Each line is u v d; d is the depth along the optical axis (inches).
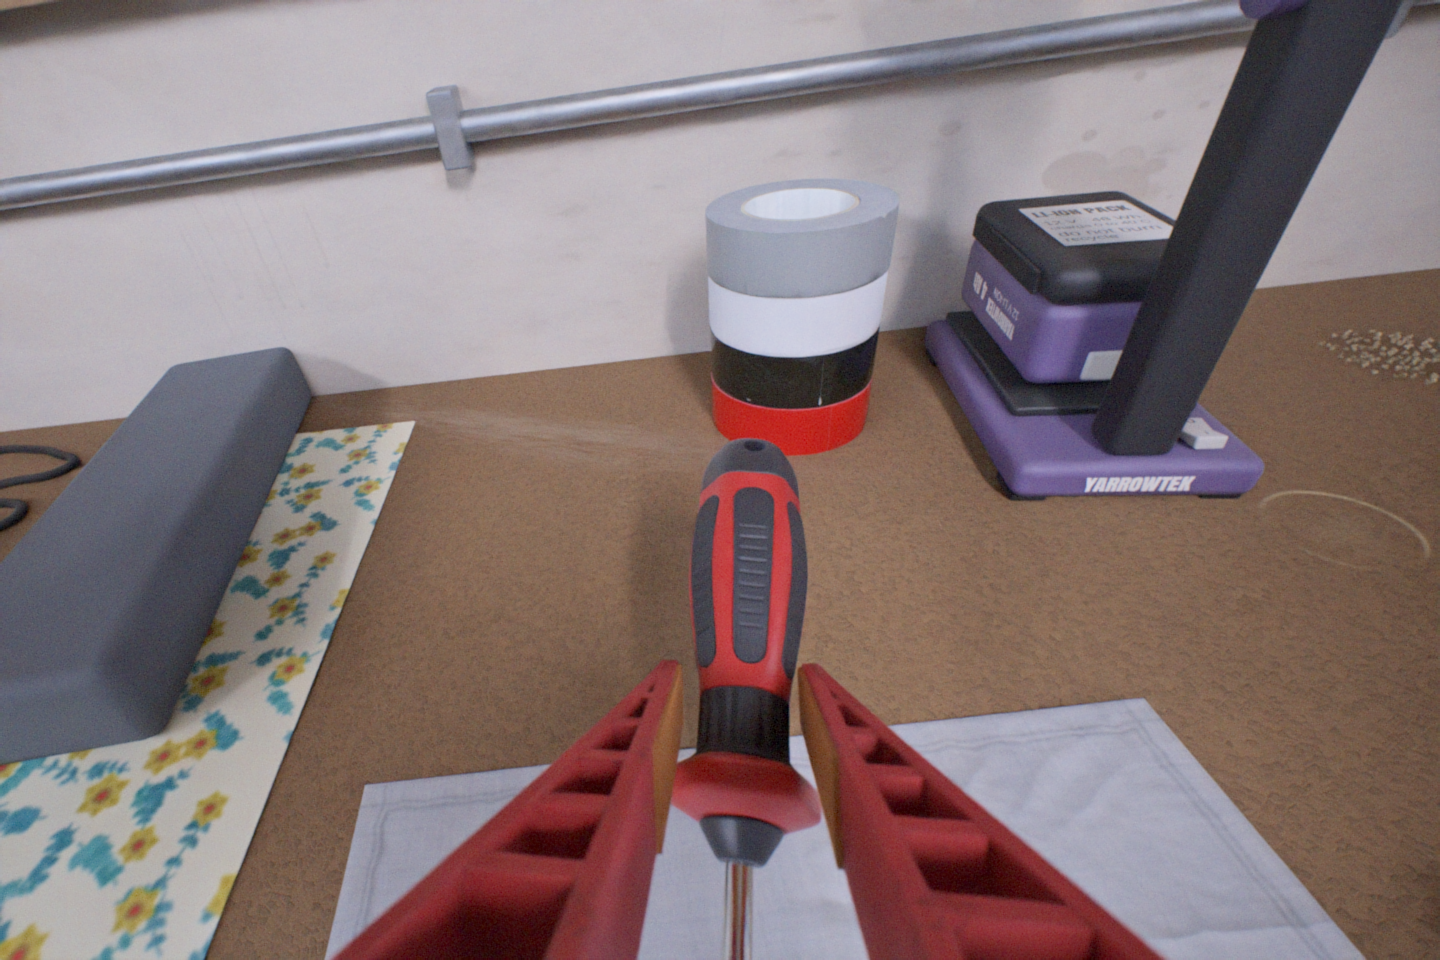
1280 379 14.78
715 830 5.30
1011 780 8.61
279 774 10.12
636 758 4.03
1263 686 9.22
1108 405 11.86
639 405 17.47
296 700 11.14
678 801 5.54
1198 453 11.76
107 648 10.08
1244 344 16.08
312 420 19.17
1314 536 11.18
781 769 5.23
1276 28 8.17
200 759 10.46
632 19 14.51
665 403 17.38
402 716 10.67
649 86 14.69
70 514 13.18
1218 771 8.42
